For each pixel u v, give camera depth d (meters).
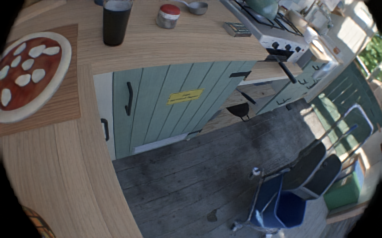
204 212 1.084
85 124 0.268
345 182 1.305
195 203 1.103
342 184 1.328
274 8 0.734
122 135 0.750
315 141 0.889
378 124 1.335
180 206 1.058
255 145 1.564
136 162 1.121
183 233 0.953
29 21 0.322
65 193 0.194
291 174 0.937
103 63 0.357
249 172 1.388
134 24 0.459
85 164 0.234
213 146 1.405
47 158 0.207
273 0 0.713
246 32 0.636
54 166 0.207
